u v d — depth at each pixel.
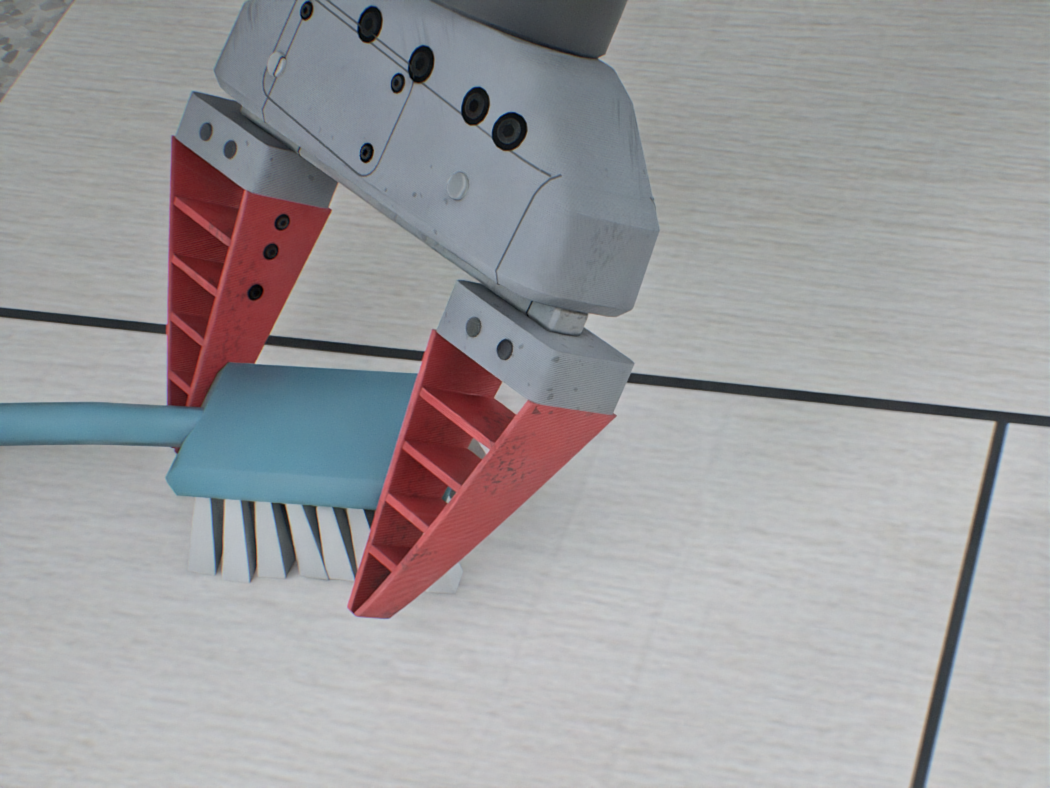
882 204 0.674
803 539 0.586
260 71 0.581
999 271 0.649
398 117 0.545
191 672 0.575
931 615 0.565
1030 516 0.584
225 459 0.580
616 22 0.554
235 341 0.608
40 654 0.585
